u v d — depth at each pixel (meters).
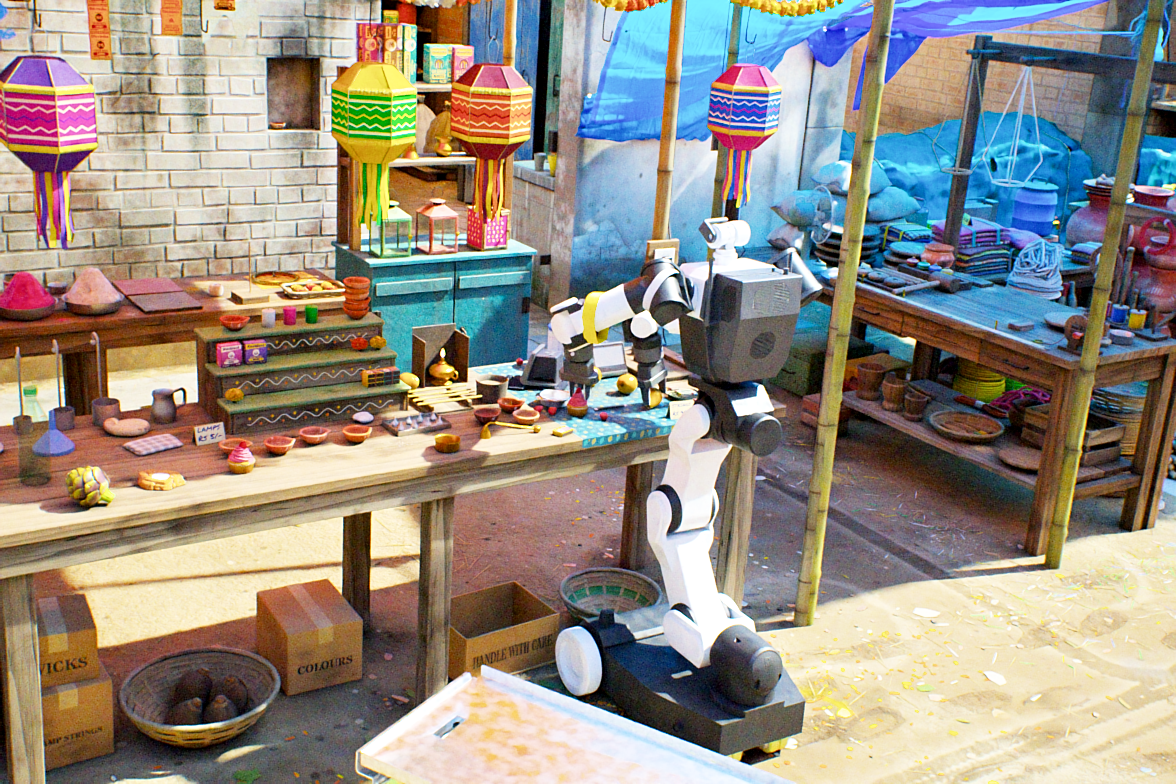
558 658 4.187
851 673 4.380
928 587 5.004
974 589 5.016
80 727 3.661
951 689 4.331
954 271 6.720
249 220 6.783
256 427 3.795
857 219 4.206
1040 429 5.801
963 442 5.705
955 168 6.134
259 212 6.796
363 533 4.303
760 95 3.825
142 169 6.442
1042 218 7.677
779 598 4.840
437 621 3.873
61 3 6.052
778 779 2.210
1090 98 10.262
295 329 3.968
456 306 5.733
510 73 3.441
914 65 11.668
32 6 5.997
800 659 4.440
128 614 4.447
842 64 8.491
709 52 7.632
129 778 3.635
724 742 3.754
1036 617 4.840
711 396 3.737
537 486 5.655
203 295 5.278
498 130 3.422
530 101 3.484
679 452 3.897
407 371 5.702
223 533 3.403
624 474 5.840
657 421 4.083
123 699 3.752
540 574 4.894
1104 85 10.129
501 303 5.847
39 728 3.336
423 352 4.201
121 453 3.588
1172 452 6.209
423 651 3.907
